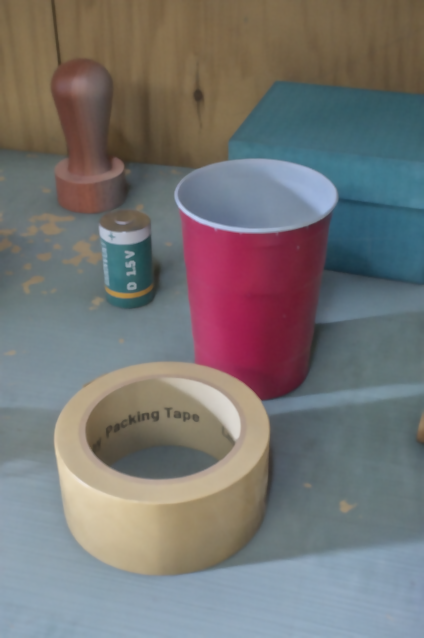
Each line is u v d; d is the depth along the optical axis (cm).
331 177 59.9
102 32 75.1
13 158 81.6
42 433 50.0
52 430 50.2
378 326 58.5
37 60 78.0
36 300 61.5
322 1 69.3
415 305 60.6
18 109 81.2
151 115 78.2
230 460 41.0
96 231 69.8
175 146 79.3
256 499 42.2
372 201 59.9
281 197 52.5
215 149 78.5
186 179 49.8
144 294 60.3
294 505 45.2
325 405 51.8
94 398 44.9
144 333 58.1
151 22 73.6
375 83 71.8
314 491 46.0
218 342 50.2
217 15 71.9
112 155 81.4
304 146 59.8
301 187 51.4
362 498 45.6
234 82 74.6
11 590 41.0
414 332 57.9
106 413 45.6
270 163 51.7
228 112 76.3
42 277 64.1
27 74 79.0
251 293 47.2
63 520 44.5
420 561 42.2
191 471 47.3
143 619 39.6
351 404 51.9
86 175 71.6
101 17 74.4
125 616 39.8
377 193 59.5
